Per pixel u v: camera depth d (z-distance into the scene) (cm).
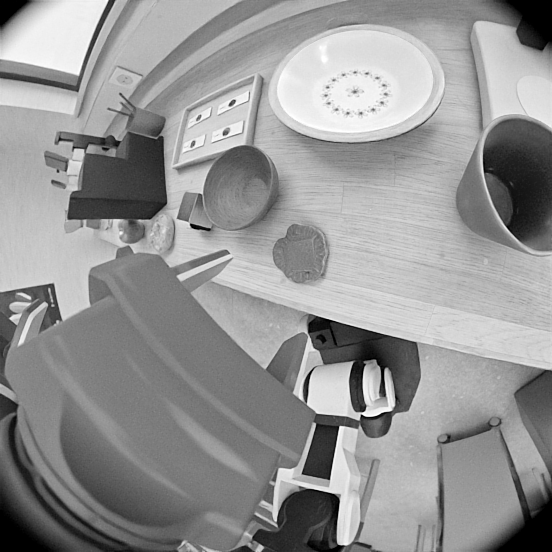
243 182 27.6
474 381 55.7
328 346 81.0
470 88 8.6
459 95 9.9
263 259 28.7
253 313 128.0
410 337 18.8
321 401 37.0
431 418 68.4
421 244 17.3
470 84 8.3
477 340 13.8
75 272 103.0
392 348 68.5
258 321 126.7
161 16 12.3
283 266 25.9
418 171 15.9
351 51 13.6
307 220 24.4
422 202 16.5
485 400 49.8
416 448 71.4
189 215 28.3
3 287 53.0
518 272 10.4
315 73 17.8
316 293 25.0
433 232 16.3
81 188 23.7
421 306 17.9
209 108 30.1
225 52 26.7
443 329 16.4
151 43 18.8
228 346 6.3
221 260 11.4
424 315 17.8
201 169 33.8
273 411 5.6
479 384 53.6
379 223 19.7
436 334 16.9
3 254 51.6
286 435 5.1
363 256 21.2
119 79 27.0
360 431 94.4
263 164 24.0
